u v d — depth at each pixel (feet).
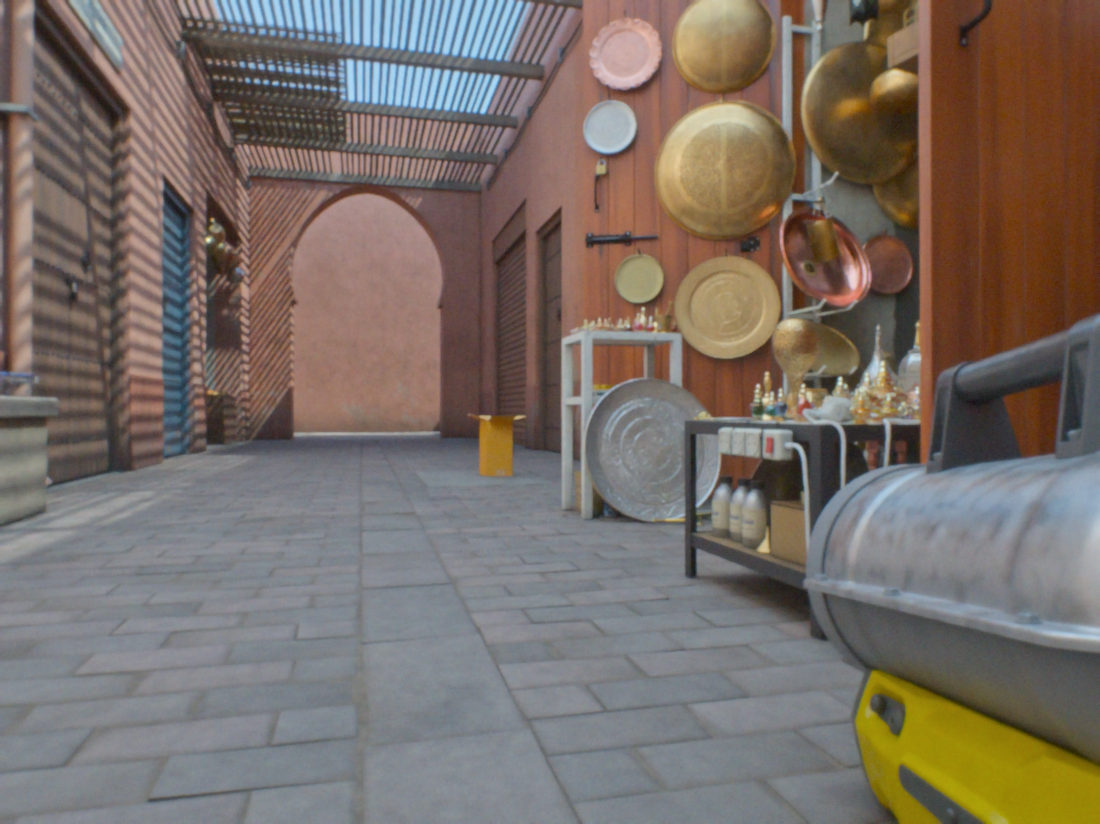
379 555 6.626
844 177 10.017
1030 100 4.118
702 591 5.286
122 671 3.684
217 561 6.364
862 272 9.751
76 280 13.590
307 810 2.394
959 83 3.892
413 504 10.213
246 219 31.698
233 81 24.006
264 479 13.882
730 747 2.841
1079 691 1.406
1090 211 4.324
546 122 22.485
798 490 6.176
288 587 5.401
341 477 14.364
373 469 16.147
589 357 8.743
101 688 3.452
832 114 9.854
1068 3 4.258
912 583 2.009
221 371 30.222
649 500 8.600
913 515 2.133
